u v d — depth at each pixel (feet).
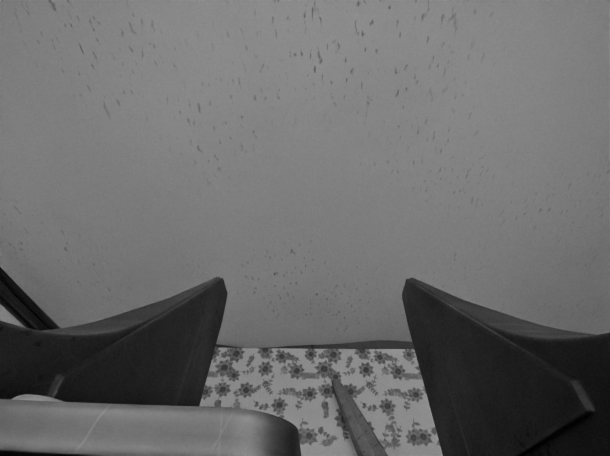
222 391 1.573
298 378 1.610
